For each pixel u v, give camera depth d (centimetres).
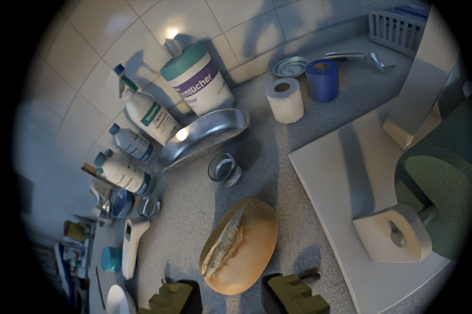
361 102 22.1
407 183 6.7
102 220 33.7
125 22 21.6
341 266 11.1
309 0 27.3
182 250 21.3
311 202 16.5
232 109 29.1
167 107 42.0
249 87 38.9
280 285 5.9
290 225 17.5
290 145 23.9
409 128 11.3
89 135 38.1
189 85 27.6
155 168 30.5
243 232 13.8
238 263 12.5
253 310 13.0
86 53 21.9
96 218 83.6
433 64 5.7
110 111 35.9
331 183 16.1
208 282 12.9
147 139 47.0
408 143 12.2
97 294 21.4
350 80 25.7
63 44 16.8
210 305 14.8
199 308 5.4
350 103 23.0
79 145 38.8
